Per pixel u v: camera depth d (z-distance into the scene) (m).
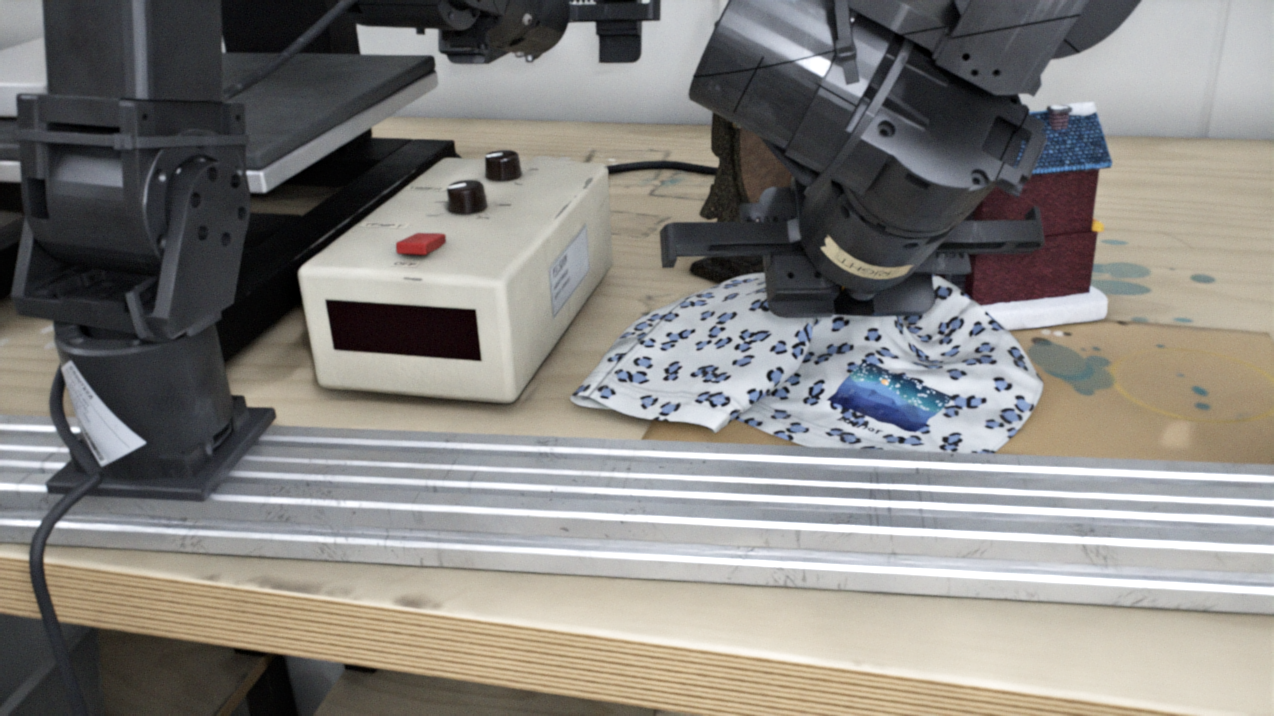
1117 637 0.426
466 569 0.479
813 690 0.427
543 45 0.770
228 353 0.648
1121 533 0.432
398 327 0.583
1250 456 0.530
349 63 0.783
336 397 0.619
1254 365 0.608
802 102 0.407
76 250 0.469
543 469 0.488
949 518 0.445
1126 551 0.429
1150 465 0.472
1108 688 0.403
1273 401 0.574
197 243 0.458
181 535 0.491
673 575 0.463
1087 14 0.371
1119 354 0.625
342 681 1.408
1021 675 0.411
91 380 0.462
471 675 0.466
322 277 0.581
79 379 0.464
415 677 1.410
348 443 0.517
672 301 0.713
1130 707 0.397
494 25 0.688
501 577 0.473
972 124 0.412
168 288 0.449
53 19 0.448
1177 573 0.436
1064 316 0.655
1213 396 0.581
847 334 0.617
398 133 1.081
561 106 1.095
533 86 1.093
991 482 0.465
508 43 0.730
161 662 1.453
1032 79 0.377
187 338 0.471
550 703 1.361
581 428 0.579
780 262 0.512
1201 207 0.821
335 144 0.675
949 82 0.415
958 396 0.574
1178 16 0.936
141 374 0.462
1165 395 0.584
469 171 0.714
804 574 0.454
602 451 0.500
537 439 0.510
